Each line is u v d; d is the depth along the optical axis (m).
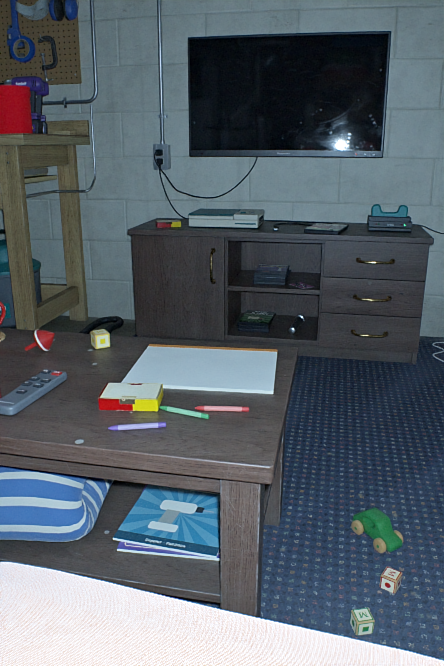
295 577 1.141
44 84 2.396
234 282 2.400
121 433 0.868
